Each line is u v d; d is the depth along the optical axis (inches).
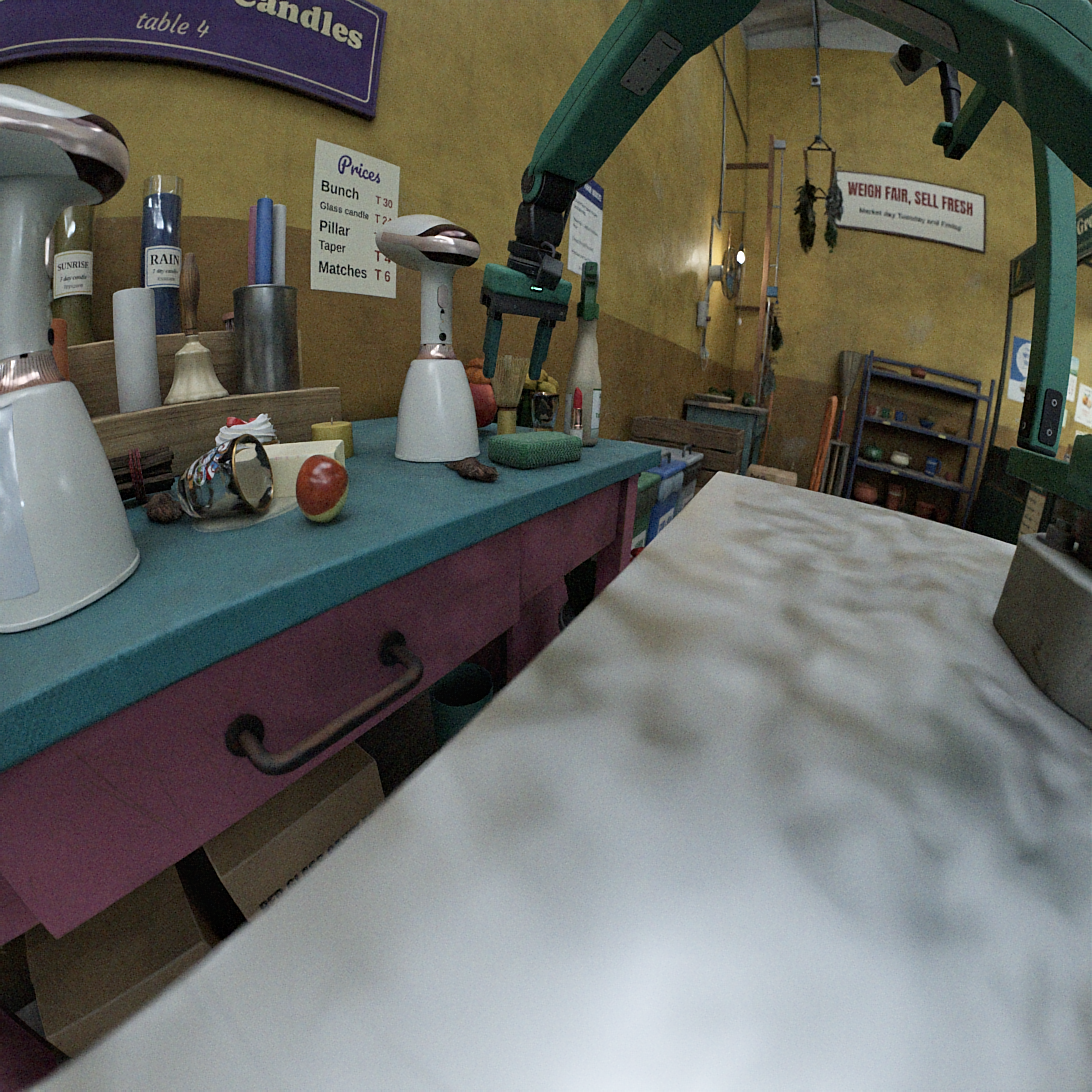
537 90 37.64
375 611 10.30
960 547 11.06
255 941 2.02
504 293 18.60
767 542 9.99
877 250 118.46
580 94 12.54
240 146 17.79
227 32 13.12
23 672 3.57
